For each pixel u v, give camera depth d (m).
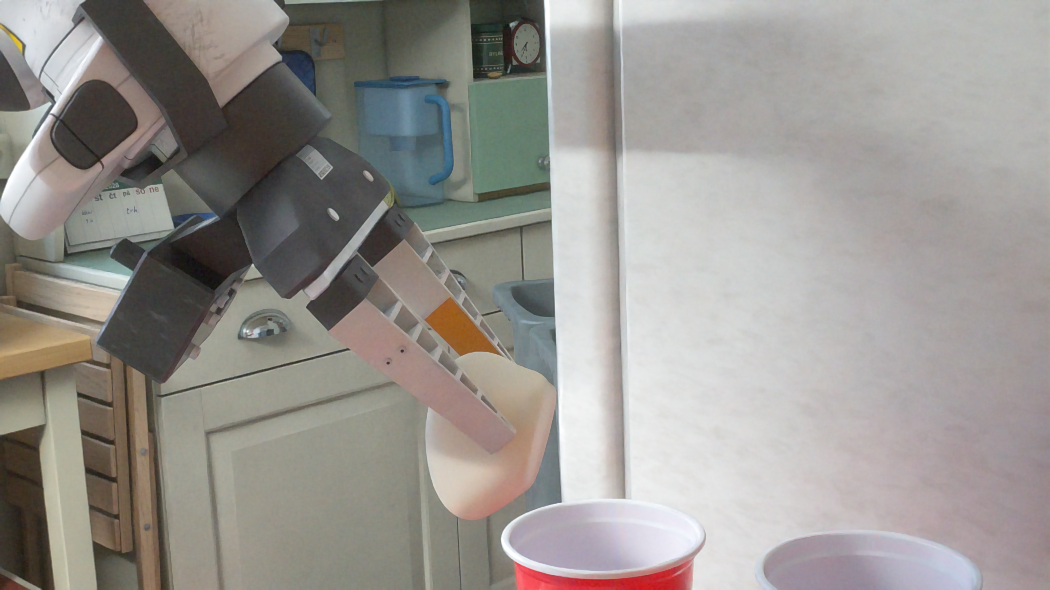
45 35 0.528
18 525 2.535
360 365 2.484
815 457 0.785
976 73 0.681
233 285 0.593
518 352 1.972
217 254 0.574
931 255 0.715
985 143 0.684
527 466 0.575
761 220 0.783
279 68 0.559
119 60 0.517
